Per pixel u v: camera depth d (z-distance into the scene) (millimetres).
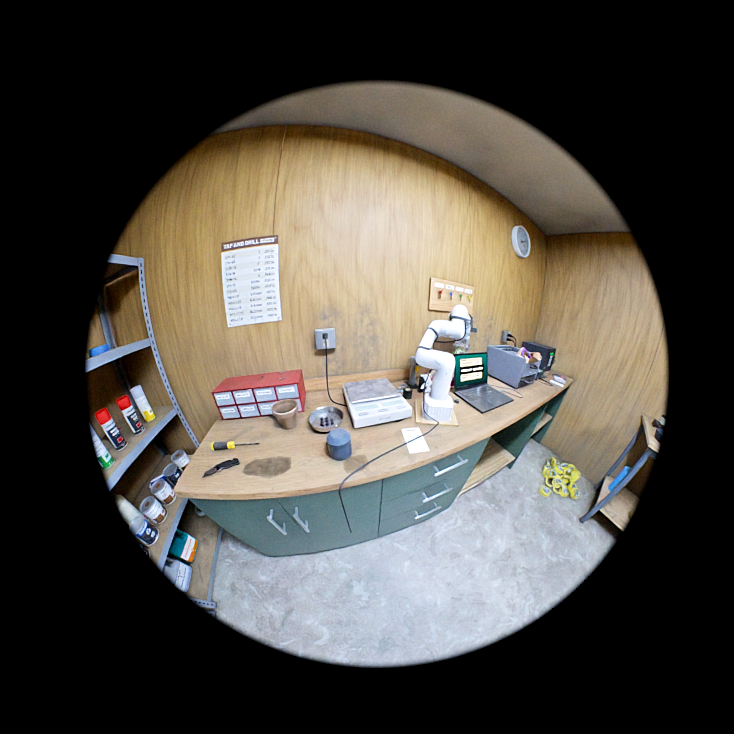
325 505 481
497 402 805
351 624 353
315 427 606
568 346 1181
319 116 289
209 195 355
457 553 715
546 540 588
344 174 536
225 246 508
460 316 689
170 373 593
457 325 698
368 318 898
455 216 787
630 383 578
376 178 585
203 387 706
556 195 500
